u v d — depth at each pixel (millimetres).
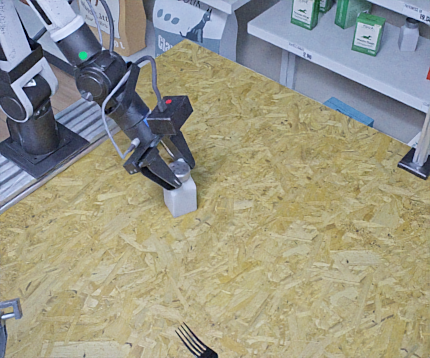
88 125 1317
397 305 1052
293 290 1070
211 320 1029
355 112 2161
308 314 1038
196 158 1286
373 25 1887
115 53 1063
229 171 1262
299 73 2455
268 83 1457
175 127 1027
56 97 2696
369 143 1321
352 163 1280
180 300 1055
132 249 1127
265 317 1034
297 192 1224
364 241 1143
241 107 1398
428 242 1143
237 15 2495
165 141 1129
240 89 1441
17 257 1113
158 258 1114
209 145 1313
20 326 1019
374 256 1120
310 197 1216
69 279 1082
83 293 1063
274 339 1006
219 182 1241
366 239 1147
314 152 1301
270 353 990
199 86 1448
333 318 1034
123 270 1095
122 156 1051
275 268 1101
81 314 1035
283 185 1237
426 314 1040
